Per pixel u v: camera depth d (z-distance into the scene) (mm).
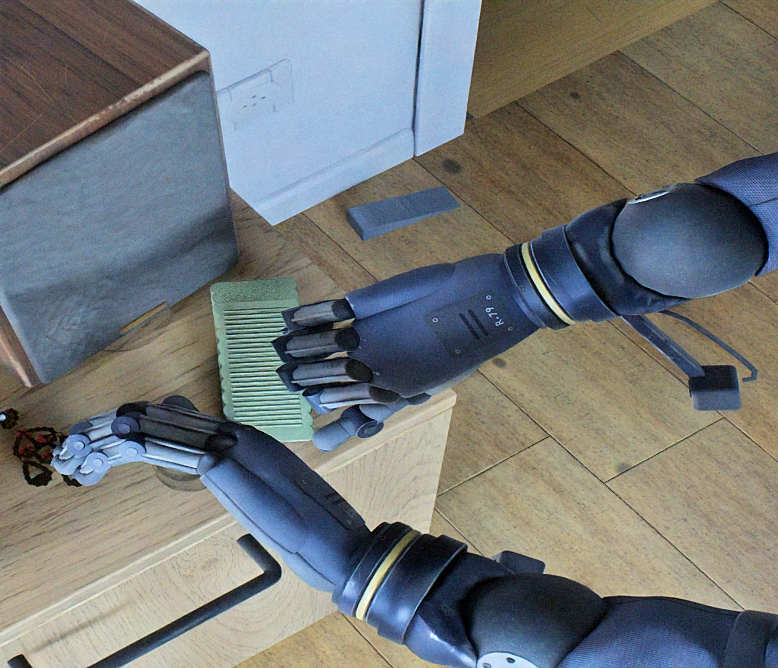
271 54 1510
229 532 1026
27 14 880
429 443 1089
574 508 1580
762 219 850
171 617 1138
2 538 999
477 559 813
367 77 1646
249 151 1653
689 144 1810
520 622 759
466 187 1809
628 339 1679
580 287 867
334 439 930
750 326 1672
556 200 1786
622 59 1889
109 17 873
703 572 1531
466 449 1628
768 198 846
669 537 1553
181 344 1064
